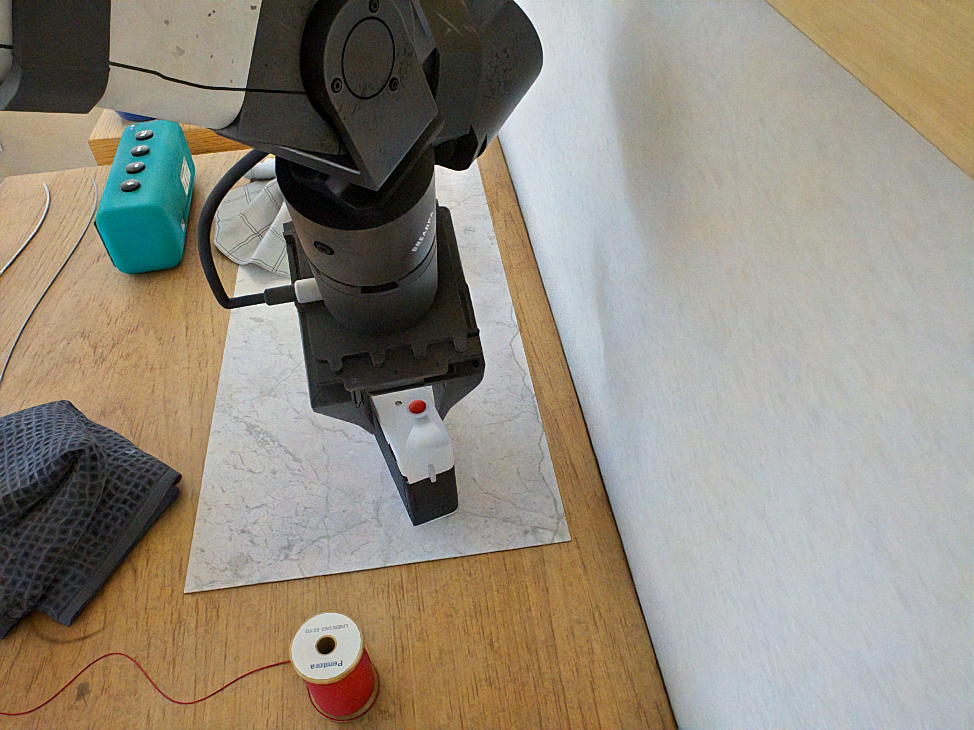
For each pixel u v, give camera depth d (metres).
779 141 0.189
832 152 0.166
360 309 0.324
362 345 0.351
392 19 0.208
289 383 0.529
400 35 0.214
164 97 0.169
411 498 0.415
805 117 0.175
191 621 0.402
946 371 0.137
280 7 0.183
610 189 0.360
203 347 0.561
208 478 0.471
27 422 0.455
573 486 0.457
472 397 0.512
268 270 0.625
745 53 0.201
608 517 0.440
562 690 0.369
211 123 0.184
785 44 0.180
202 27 0.168
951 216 0.130
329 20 0.191
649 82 0.283
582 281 0.451
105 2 0.151
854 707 0.185
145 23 0.160
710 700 0.300
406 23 0.223
